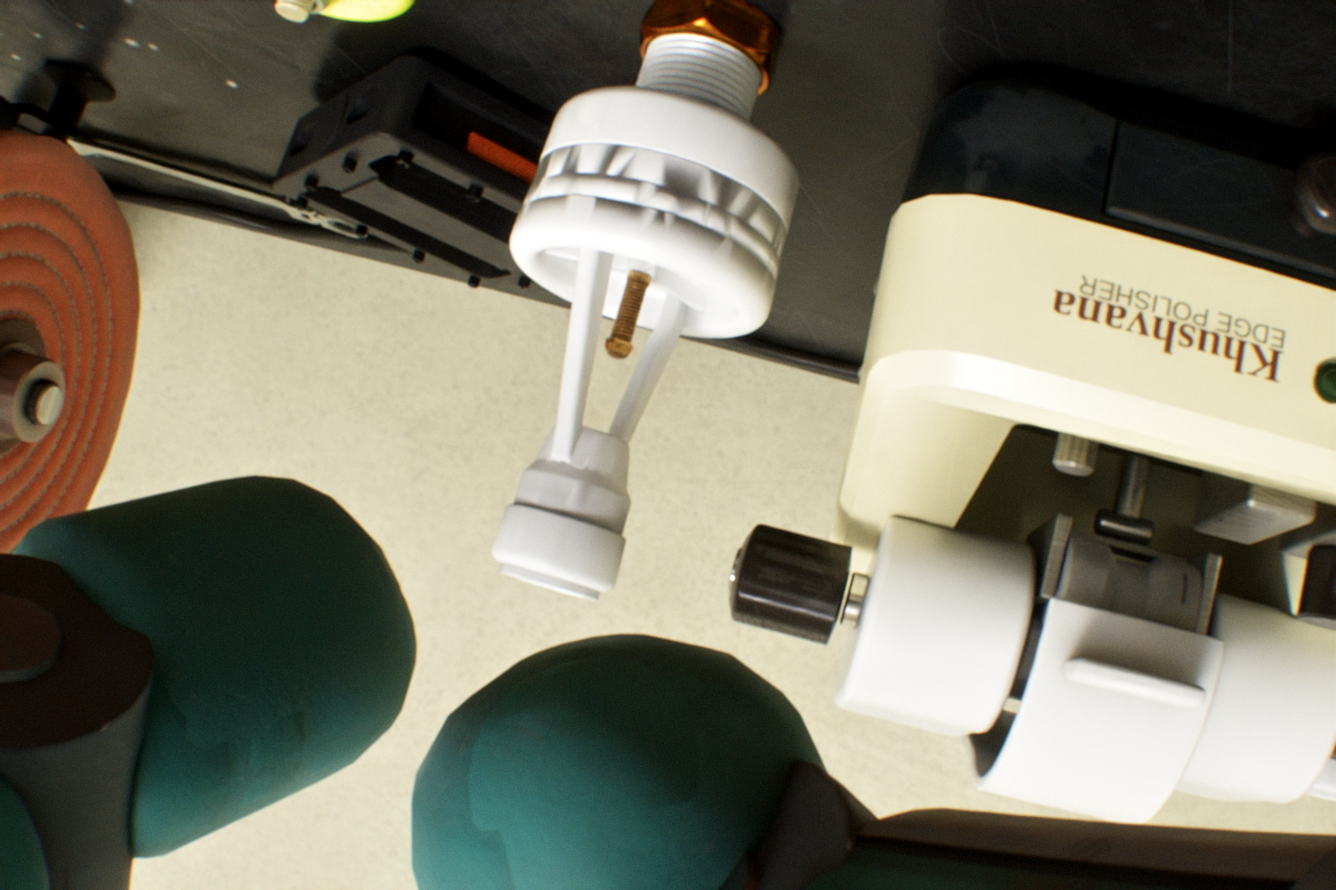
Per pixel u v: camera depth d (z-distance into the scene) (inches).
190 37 13.36
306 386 21.20
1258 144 8.84
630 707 2.00
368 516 20.77
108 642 2.22
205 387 21.23
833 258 15.34
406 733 20.10
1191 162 8.58
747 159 9.22
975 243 8.68
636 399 10.16
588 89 12.35
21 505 13.25
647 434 20.96
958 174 8.91
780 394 21.05
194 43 13.51
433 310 21.41
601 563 9.22
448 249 15.94
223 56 13.73
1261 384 8.36
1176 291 8.44
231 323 21.44
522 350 21.26
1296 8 7.58
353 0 10.52
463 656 20.33
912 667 11.45
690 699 2.06
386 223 15.36
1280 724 10.89
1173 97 9.28
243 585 2.50
